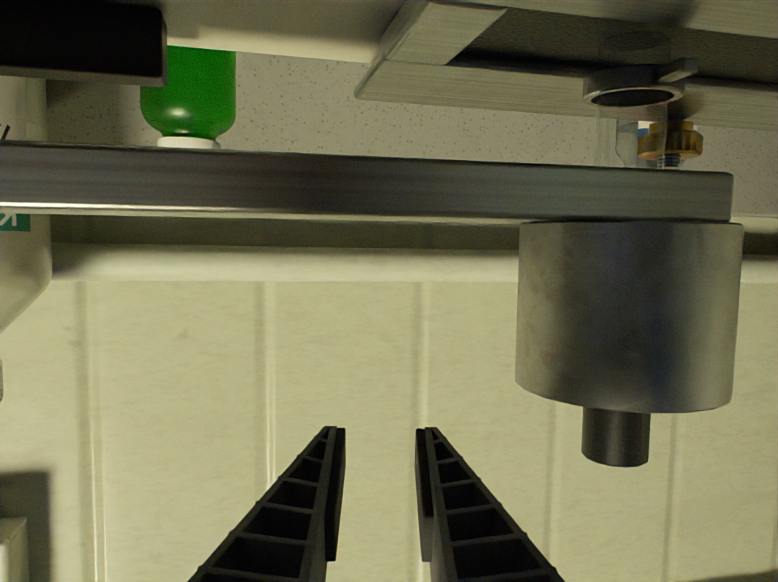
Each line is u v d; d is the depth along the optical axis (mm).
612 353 129
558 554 432
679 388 129
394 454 396
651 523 448
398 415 394
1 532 327
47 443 347
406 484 400
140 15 151
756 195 398
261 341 370
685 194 139
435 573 112
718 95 179
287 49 184
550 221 137
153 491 363
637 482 441
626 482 439
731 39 143
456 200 126
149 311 353
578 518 433
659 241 125
